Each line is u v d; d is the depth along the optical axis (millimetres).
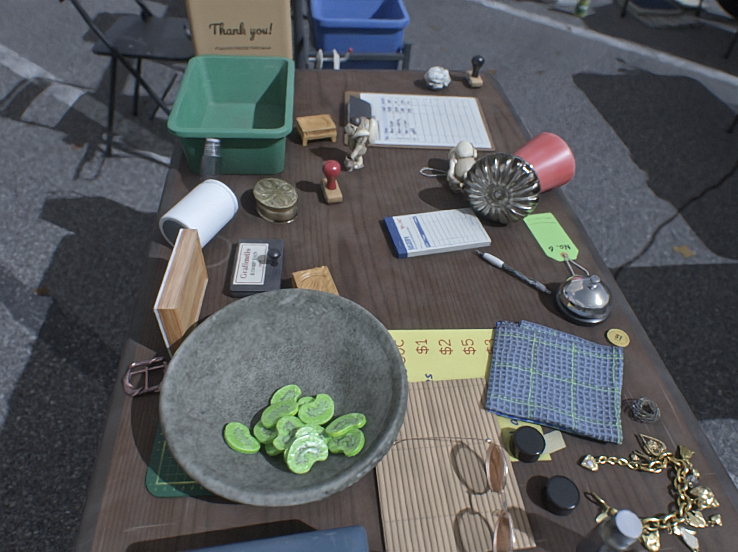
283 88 1150
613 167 2429
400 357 641
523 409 671
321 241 887
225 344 673
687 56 3359
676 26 3668
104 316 1667
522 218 911
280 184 929
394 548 560
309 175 1012
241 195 957
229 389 656
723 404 1583
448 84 1305
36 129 2355
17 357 1545
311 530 571
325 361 694
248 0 1068
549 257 894
